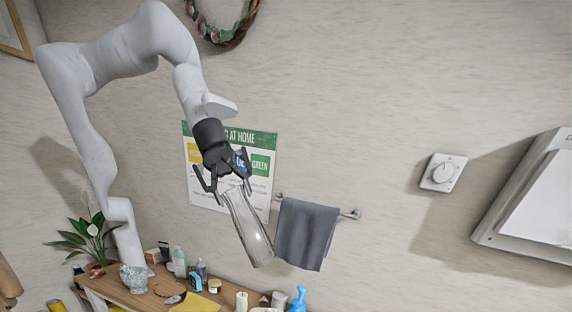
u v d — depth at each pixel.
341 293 0.895
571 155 0.420
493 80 0.481
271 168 0.764
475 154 0.547
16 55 0.824
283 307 0.954
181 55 0.446
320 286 0.920
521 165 0.509
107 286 0.927
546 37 0.430
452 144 0.556
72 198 1.131
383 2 0.491
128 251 0.941
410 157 0.601
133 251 0.951
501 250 0.618
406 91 0.543
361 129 0.615
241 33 0.605
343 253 0.810
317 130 0.658
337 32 0.543
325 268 0.870
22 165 0.942
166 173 0.962
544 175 0.447
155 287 0.972
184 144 0.855
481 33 0.458
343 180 0.694
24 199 0.982
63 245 1.076
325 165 0.695
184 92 0.442
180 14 0.658
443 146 0.564
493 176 0.553
